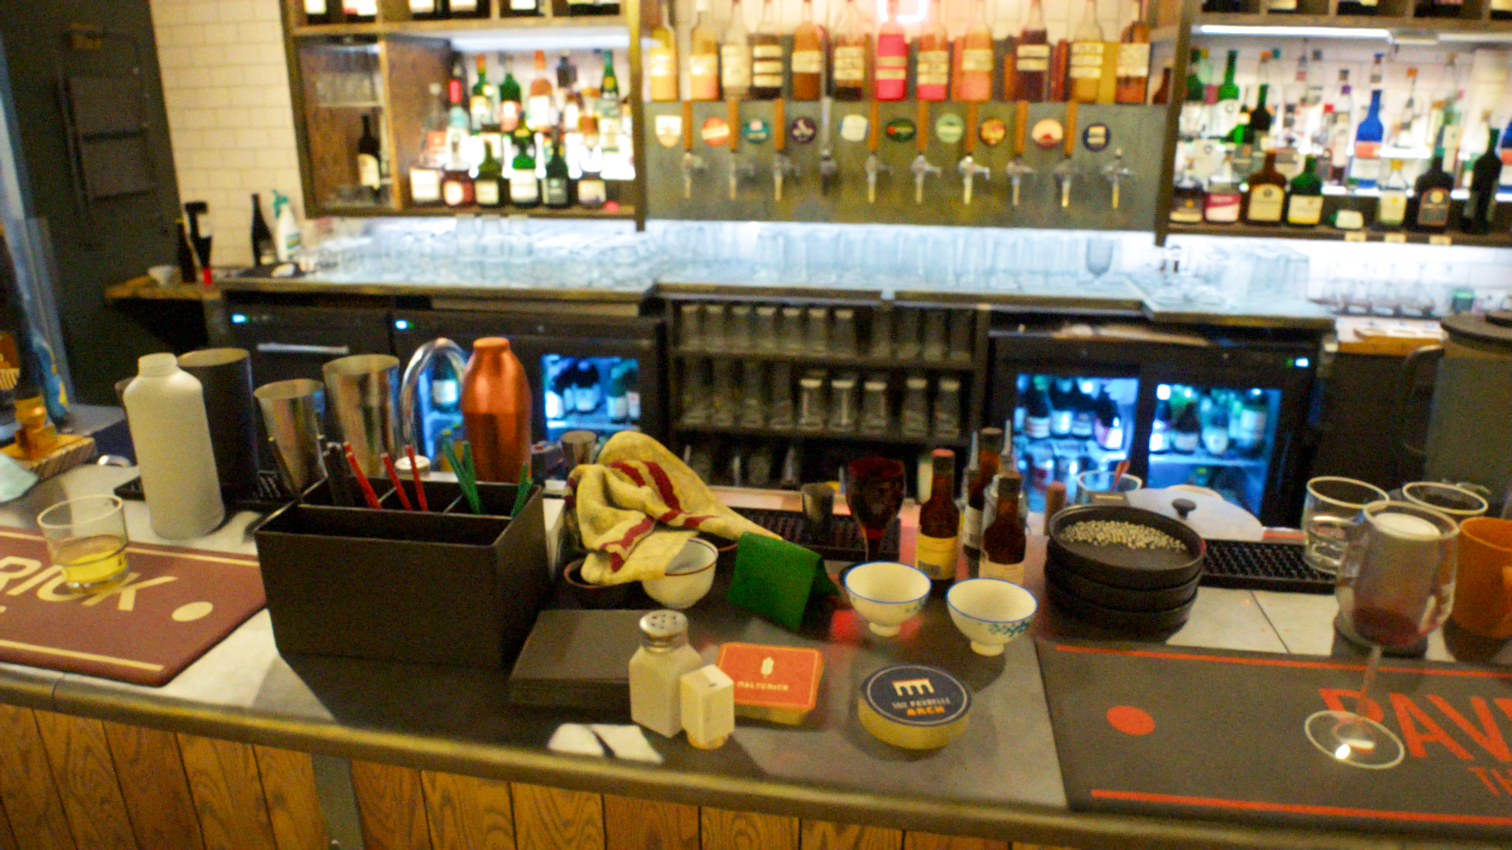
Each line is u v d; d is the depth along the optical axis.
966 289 2.962
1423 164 2.835
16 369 1.302
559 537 1.073
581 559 1.031
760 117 2.844
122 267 3.513
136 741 1.229
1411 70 2.826
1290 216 2.714
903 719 0.791
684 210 2.976
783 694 0.839
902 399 3.417
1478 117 2.801
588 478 1.100
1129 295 2.877
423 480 1.003
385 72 2.984
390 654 0.905
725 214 2.958
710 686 0.782
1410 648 0.902
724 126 2.867
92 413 1.876
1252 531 1.221
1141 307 2.853
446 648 0.895
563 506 1.097
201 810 1.249
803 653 0.901
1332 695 0.842
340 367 1.227
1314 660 0.896
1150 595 0.938
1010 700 0.852
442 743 0.802
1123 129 2.685
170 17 3.553
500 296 3.032
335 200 3.187
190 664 0.900
